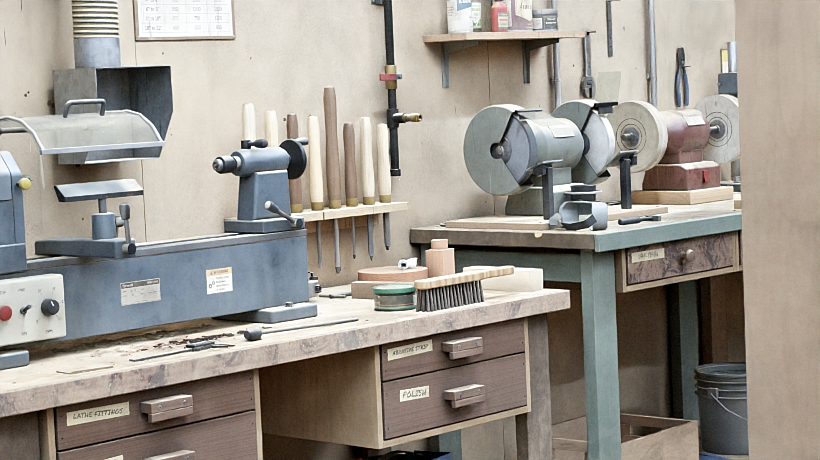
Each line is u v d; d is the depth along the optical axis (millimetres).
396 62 4831
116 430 3437
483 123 4820
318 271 4642
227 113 4411
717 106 5542
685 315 5724
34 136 3544
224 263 3924
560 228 4664
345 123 4604
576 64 5382
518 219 4786
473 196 5065
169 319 3818
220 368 3587
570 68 5363
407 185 4872
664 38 5697
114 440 3440
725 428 5334
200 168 4354
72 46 4079
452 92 4993
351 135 4602
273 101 4518
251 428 3681
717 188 5364
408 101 4868
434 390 4073
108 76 4109
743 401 5312
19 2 3976
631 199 5403
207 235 4040
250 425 3679
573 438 5126
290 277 4064
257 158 4032
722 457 5290
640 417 5136
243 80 4446
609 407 4575
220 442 3623
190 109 4328
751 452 3185
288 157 4105
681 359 5714
